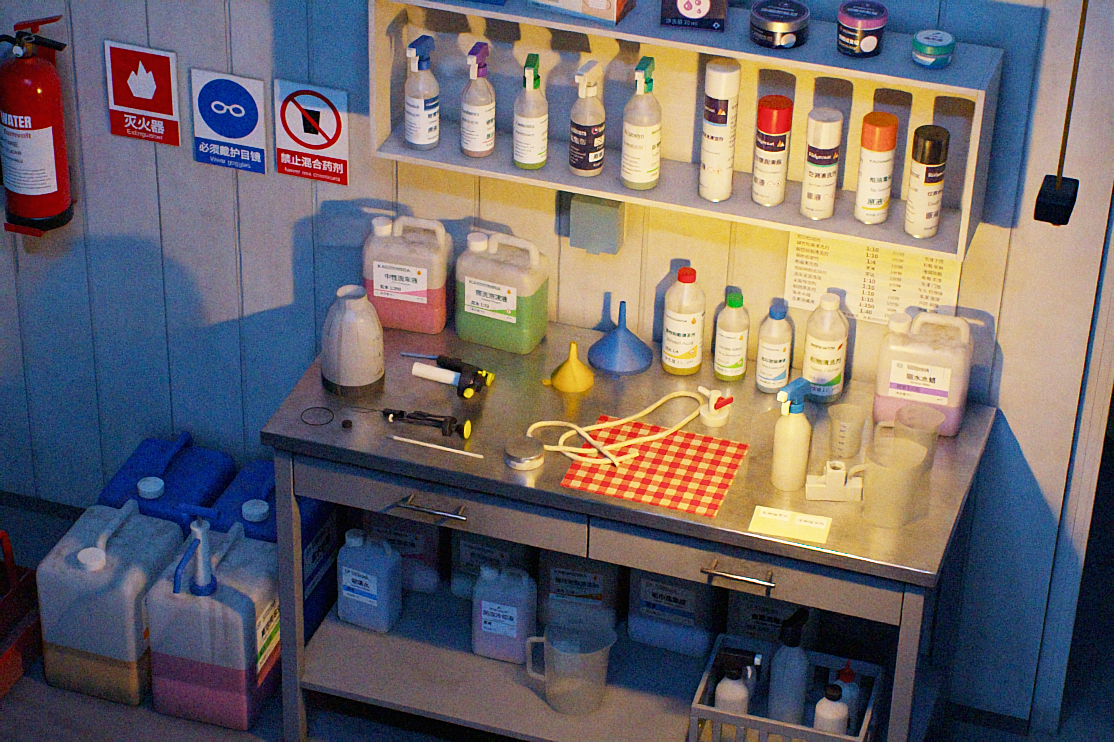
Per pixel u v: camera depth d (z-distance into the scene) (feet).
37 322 20.980
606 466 17.776
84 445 21.480
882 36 16.913
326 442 17.949
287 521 18.469
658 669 19.436
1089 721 20.086
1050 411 18.447
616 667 19.445
